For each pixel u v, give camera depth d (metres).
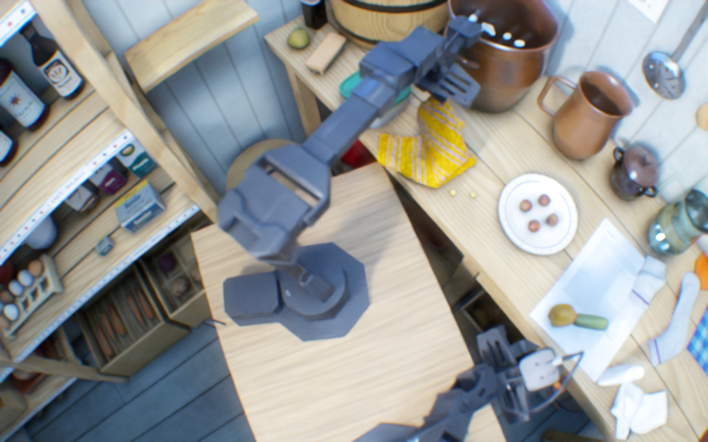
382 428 0.780
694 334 0.722
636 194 0.790
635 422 0.667
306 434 0.790
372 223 0.940
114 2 0.708
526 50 0.697
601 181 0.870
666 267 0.788
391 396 0.811
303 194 0.973
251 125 1.403
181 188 0.999
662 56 0.597
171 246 1.533
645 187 0.760
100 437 1.441
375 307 0.876
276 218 0.470
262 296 0.841
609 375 0.679
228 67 1.122
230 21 0.834
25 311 0.858
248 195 0.482
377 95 0.517
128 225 0.919
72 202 0.918
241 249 0.935
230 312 0.832
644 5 0.573
